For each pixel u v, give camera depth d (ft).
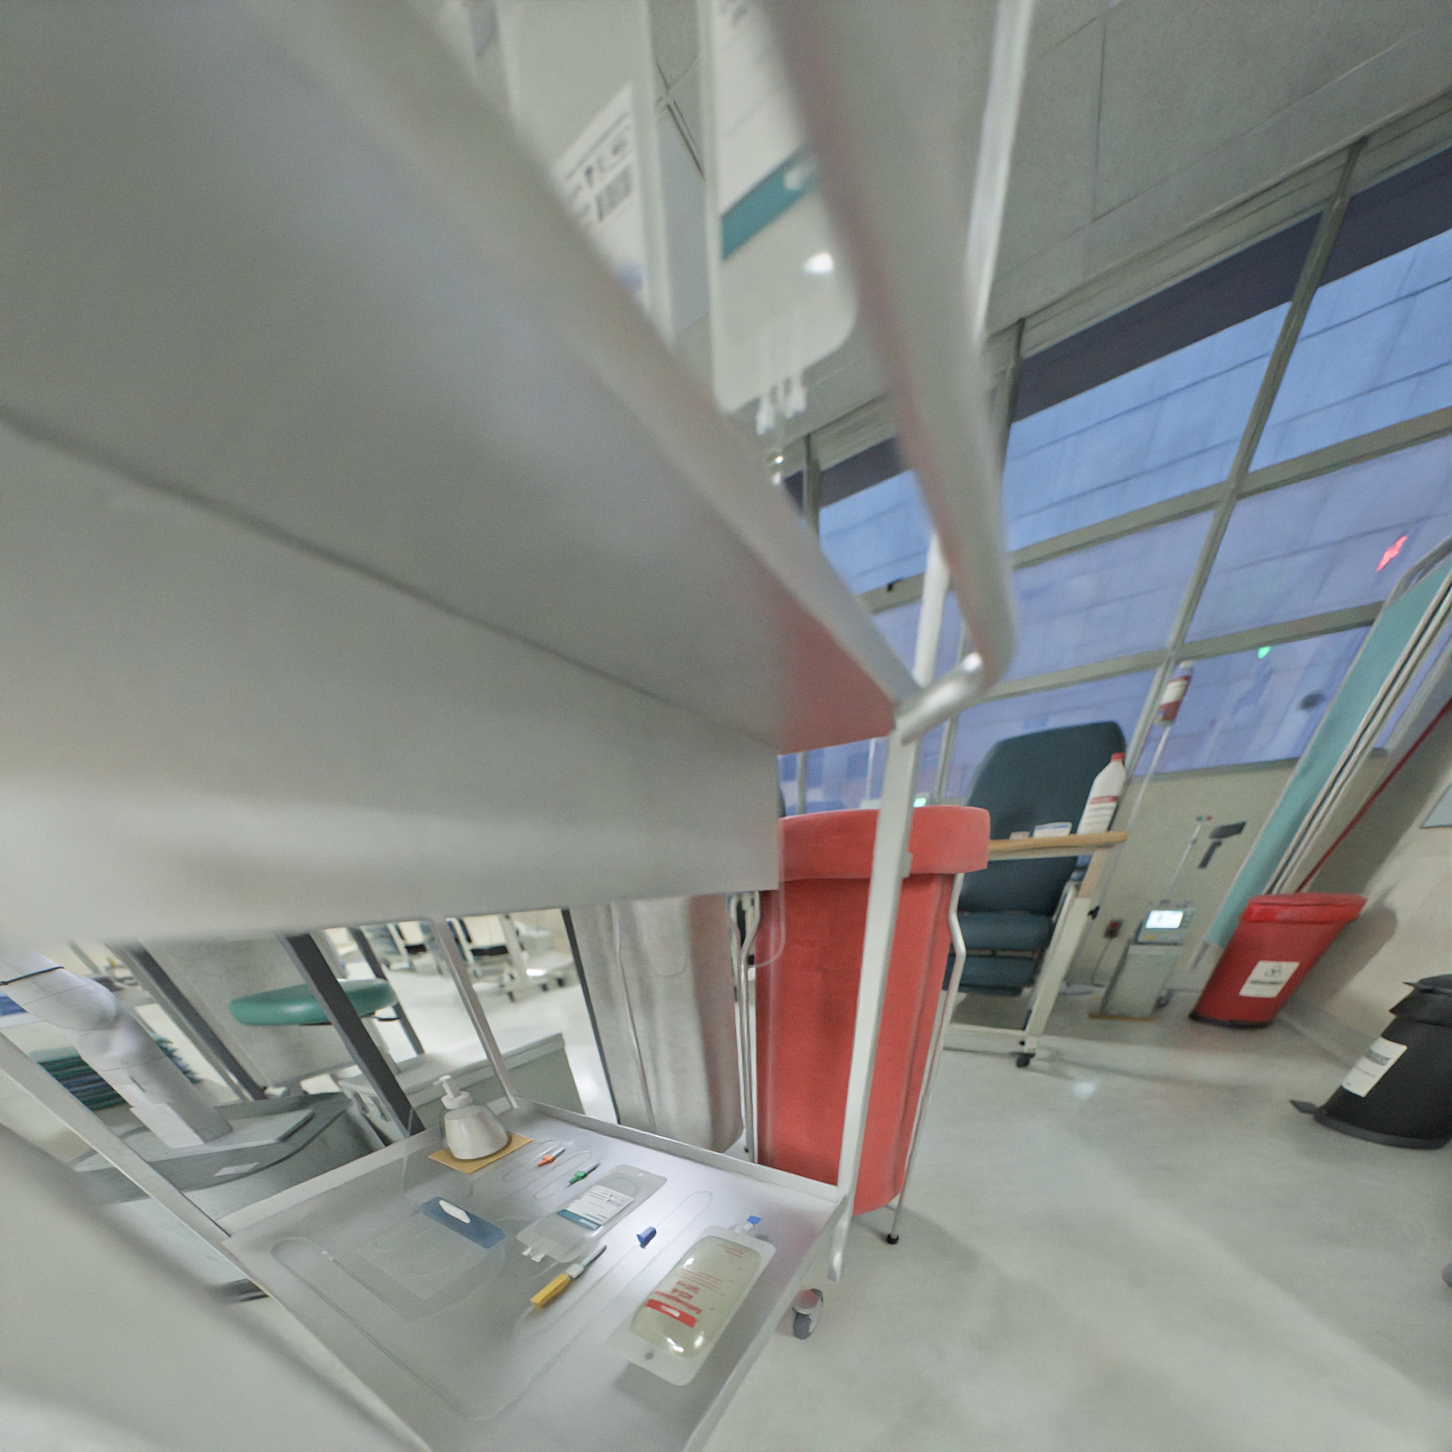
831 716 1.002
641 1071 2.990
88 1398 0.240
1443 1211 3.306
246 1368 0.296
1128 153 4.942
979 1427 2.160
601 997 2.947
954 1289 2.877
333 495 0.395
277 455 0.357
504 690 0.632
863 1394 2.321
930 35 0.211
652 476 0.391
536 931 14.063
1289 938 6.211
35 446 0.331
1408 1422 2.102
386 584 0.504
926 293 0.282
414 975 15.129
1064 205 5.305
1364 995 5.864
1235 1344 2.473
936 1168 4.053
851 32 0.191
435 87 0.220
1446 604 5.063
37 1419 2.388
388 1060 3.312
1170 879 8.633
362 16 0.198
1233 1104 4.865
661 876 0.987
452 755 0.600
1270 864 6.994
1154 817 8.305
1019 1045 6.749
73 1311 0.228
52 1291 0.221
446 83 0.223
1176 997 8.721
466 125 0.232
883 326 0.289
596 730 0.765
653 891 0.979
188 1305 0.264
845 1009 2.126
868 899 1.843
